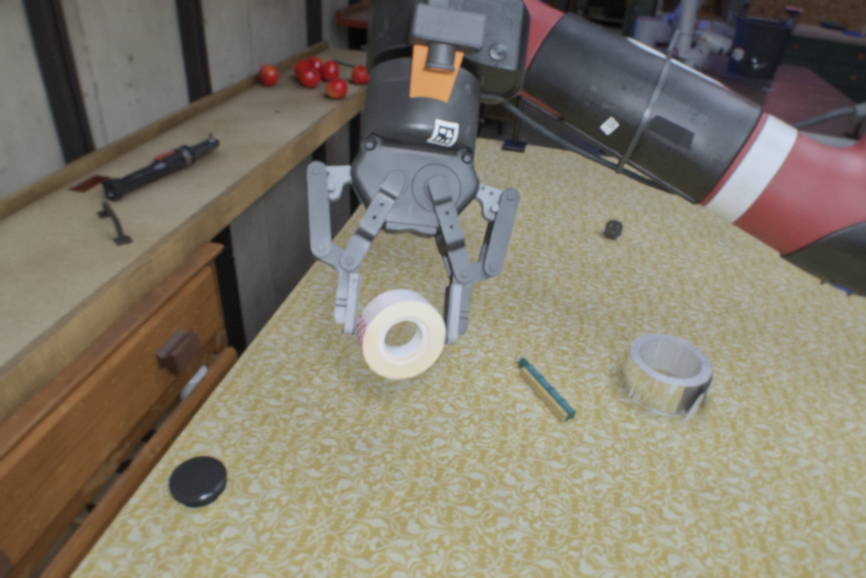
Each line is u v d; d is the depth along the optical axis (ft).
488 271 1.215
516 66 1.198
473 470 2.129
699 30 13.671
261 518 1.904
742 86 9.262
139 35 3.770
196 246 2.945
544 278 3.273
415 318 1.189
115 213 2.913
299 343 2.667
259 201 5.917
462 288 1.221
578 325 2.921
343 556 1.812
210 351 3.222
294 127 4.148
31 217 2.826
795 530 1.978
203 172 3.398
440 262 3.346
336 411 2.330
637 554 1.876
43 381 2.085
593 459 2.204
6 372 1.922
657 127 1.486
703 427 2.377
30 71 3.004
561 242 3.642
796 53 12.781
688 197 1.589
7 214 2.809
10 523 1.951
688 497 2.078
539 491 2.067
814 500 2.089
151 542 1.800
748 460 2.239
